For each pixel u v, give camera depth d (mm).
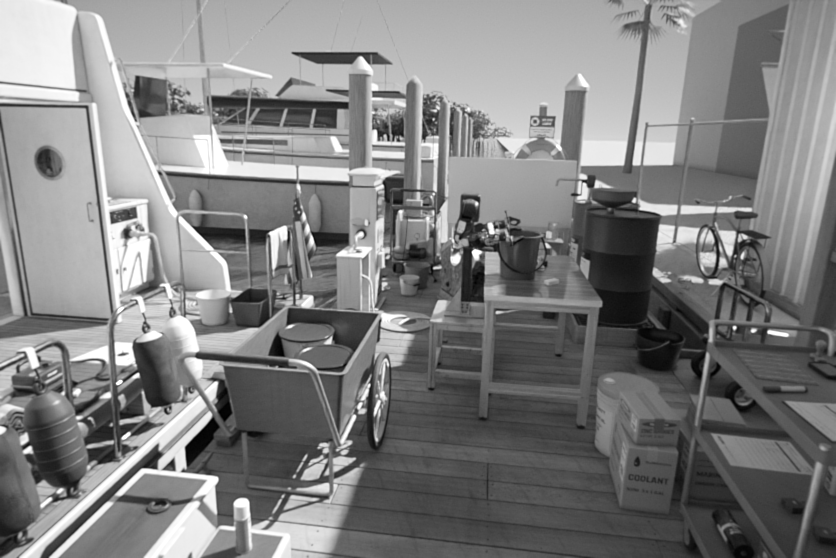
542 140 6491
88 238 4383
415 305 5235
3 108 4204
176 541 1670
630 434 2447
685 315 5139
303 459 2752
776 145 5708
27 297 4600
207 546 1892
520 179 5420
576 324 4370
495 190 5480
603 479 2652
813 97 5096
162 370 2728
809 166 5087
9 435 1870
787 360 1948
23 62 4536
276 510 2380
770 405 1598
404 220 6482
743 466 1920
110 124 5328
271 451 2813
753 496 1760
